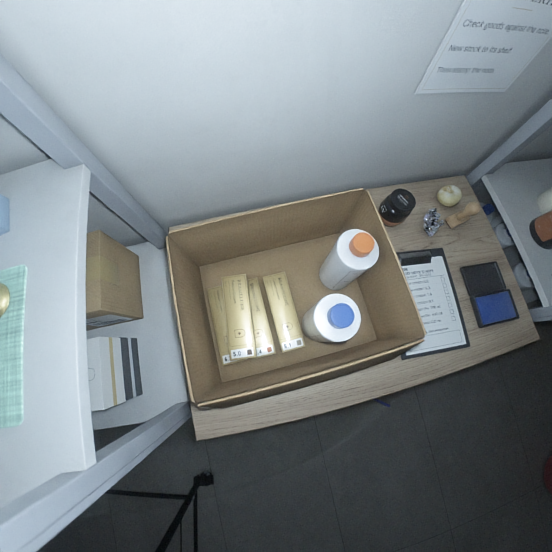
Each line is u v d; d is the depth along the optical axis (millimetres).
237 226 395
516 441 1147
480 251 532
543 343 1300
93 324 479
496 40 262
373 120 385
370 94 334
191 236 386
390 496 1093
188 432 1189
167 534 697
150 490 1103
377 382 454
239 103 311
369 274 446
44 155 301
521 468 1104
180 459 1150
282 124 362
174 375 495
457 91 341
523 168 559
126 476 1119
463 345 468
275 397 448
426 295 497
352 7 219
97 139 305
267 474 1133
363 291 491
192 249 432
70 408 208
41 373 216
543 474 1087
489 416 1192
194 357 340
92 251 415
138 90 260
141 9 187
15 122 211
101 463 211
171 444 1171
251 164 435
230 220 371
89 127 285
